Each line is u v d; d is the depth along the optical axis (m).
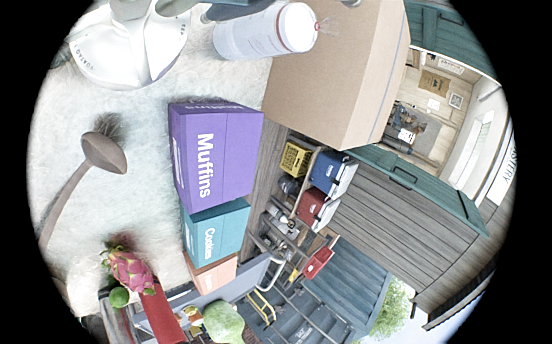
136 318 0.363
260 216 2.262
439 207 1.110
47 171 0.108
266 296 2.173
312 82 0.642
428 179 1.035
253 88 0.308
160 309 0.279
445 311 0.775
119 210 0.225
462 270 0.854
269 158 1.824
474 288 0.635
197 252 0.300
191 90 0.232
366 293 2.418
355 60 0.489
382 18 0.395
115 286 0.261
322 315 2.012
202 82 0.237
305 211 1.857
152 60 0.077
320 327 1.831
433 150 2.955
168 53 0.082
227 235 0.342
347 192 1.847
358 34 0.447
